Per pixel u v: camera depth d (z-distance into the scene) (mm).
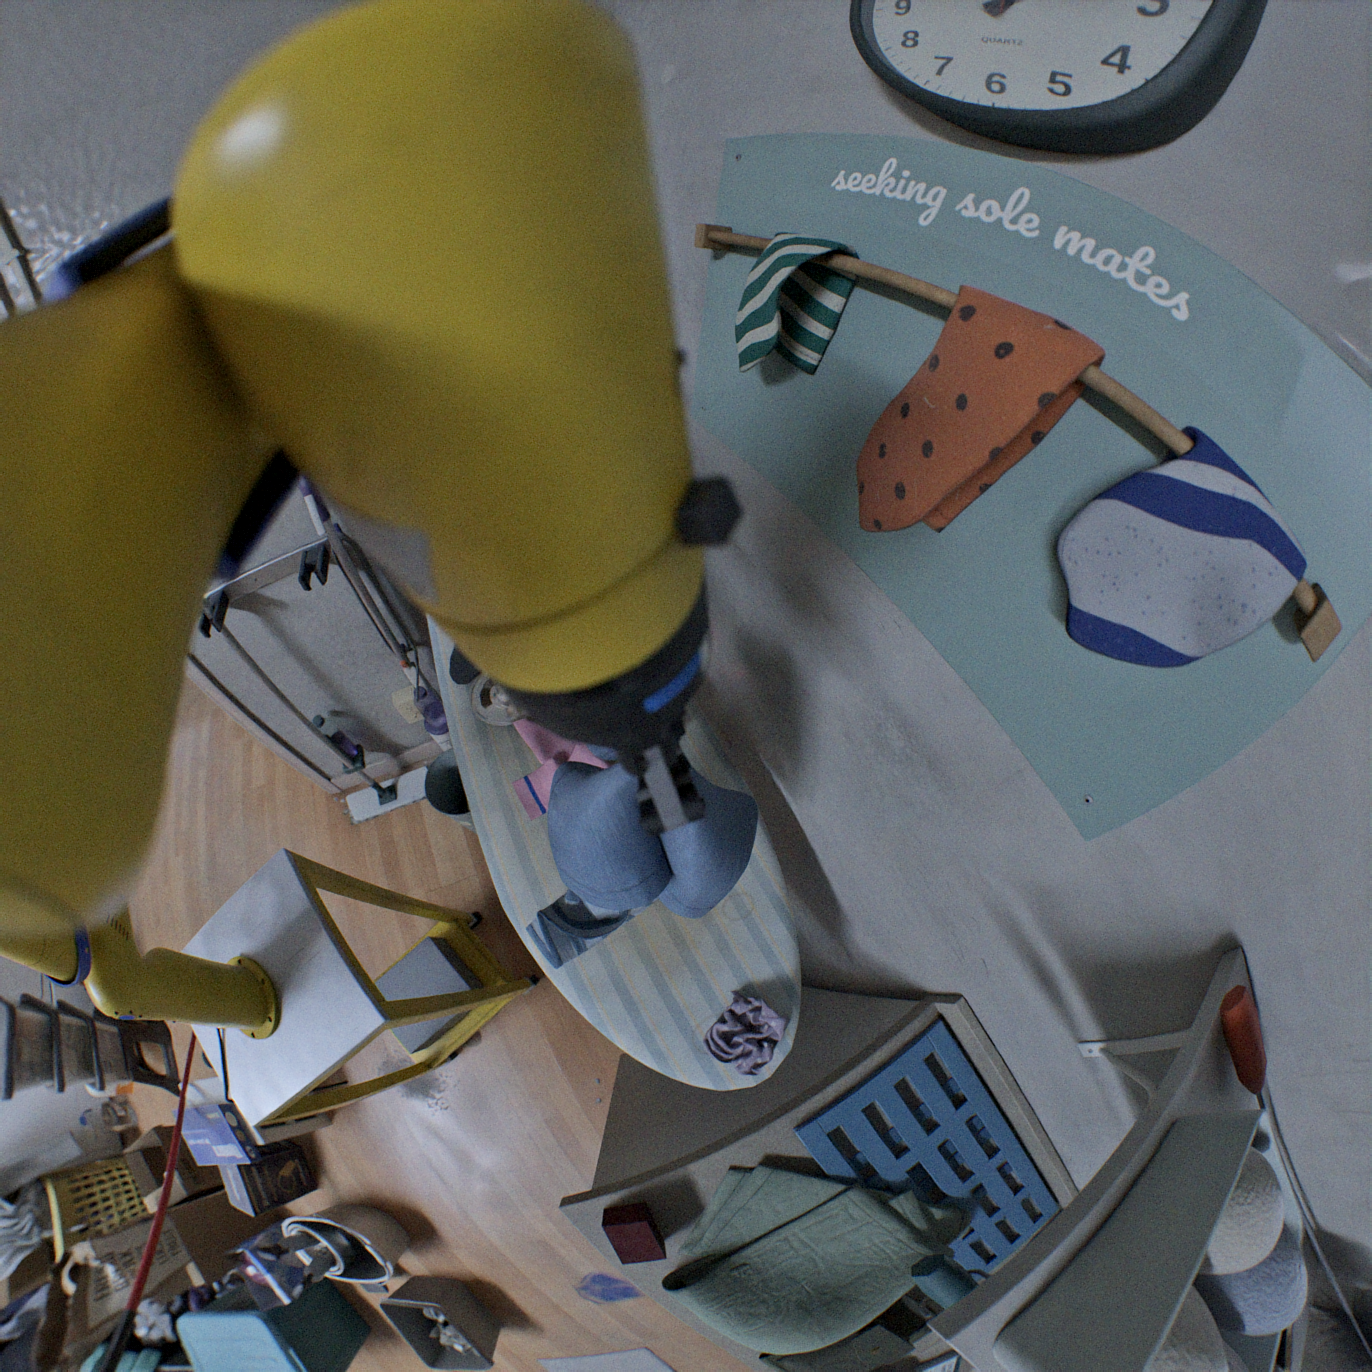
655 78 240
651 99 274
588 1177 722
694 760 635
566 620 82
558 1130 815
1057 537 205
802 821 647
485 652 90
